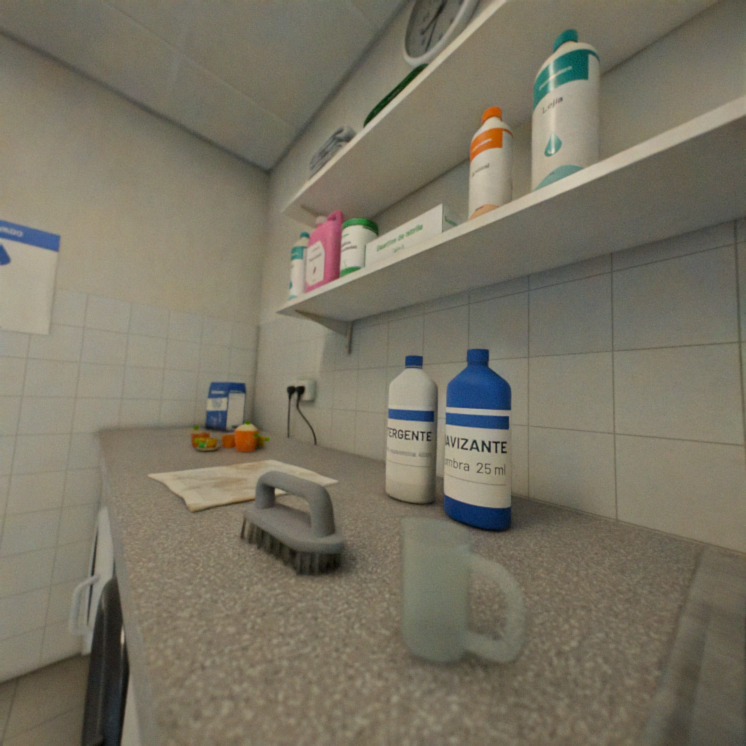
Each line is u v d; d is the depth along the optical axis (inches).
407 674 8.57
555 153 18.48
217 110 61.63
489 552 15.72
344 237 34.02
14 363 49.76
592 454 23.76
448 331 34.35
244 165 73.92
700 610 11.80
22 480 49.93
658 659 9.59
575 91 18.30
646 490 21.40
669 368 21.06
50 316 52.34
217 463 32.98
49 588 51.52
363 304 38.41
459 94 26.88
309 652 9.16
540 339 27.19
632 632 10.65
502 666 8.99
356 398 45.25
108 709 22.07
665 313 21.44
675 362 20.88
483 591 12.45
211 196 69.00
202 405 66.41
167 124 64.21
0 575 48.34
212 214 68.99
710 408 19.58
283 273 67.23
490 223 20.19
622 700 8.19
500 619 10.90
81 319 54.81
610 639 10.27
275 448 43.67
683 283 20.93
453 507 19.67
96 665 32.05
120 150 59.17
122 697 22.45
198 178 67.48
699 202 17.60
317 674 8.46
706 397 19.73
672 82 22.34
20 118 51.28
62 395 53.01
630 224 19.81
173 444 43.77
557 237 21.57
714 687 8.65
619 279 23.46
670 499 20.53
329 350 51.54
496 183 21.40
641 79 23.65
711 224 19.59
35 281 51.42
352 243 33.29
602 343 23.88
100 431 54.32
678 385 20.68
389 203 41.78
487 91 26.55
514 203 19.03
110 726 21.74
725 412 19.12
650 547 17.30
